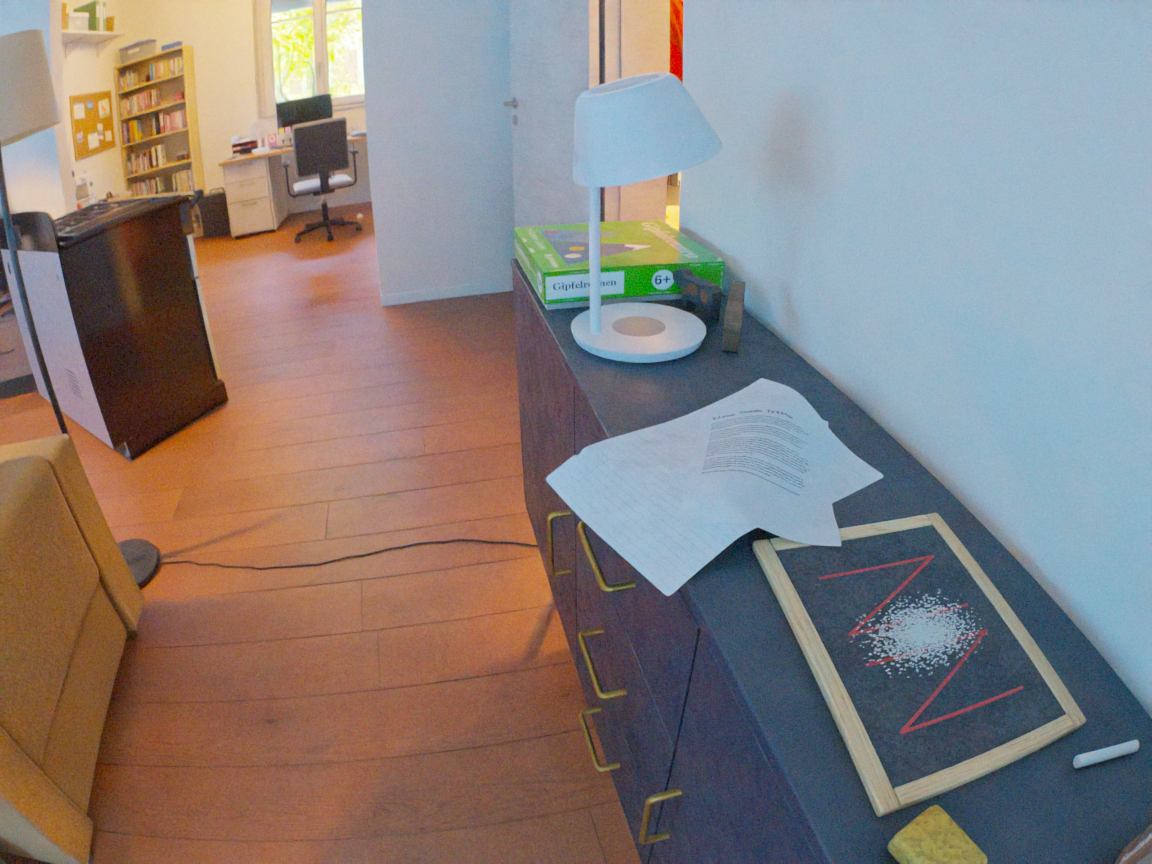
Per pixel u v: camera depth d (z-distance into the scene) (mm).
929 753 353
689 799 570
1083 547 448
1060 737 342
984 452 578
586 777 1192
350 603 1600
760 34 833
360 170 5884
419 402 2501
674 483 613
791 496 590
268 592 1615
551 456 1102
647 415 745
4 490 925
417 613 1580
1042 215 447
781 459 626
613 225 1242
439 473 2100
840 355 822
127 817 969
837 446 677
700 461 629
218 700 1292
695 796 551
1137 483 384
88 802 904
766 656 449
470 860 1023
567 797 1152
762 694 420
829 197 778
